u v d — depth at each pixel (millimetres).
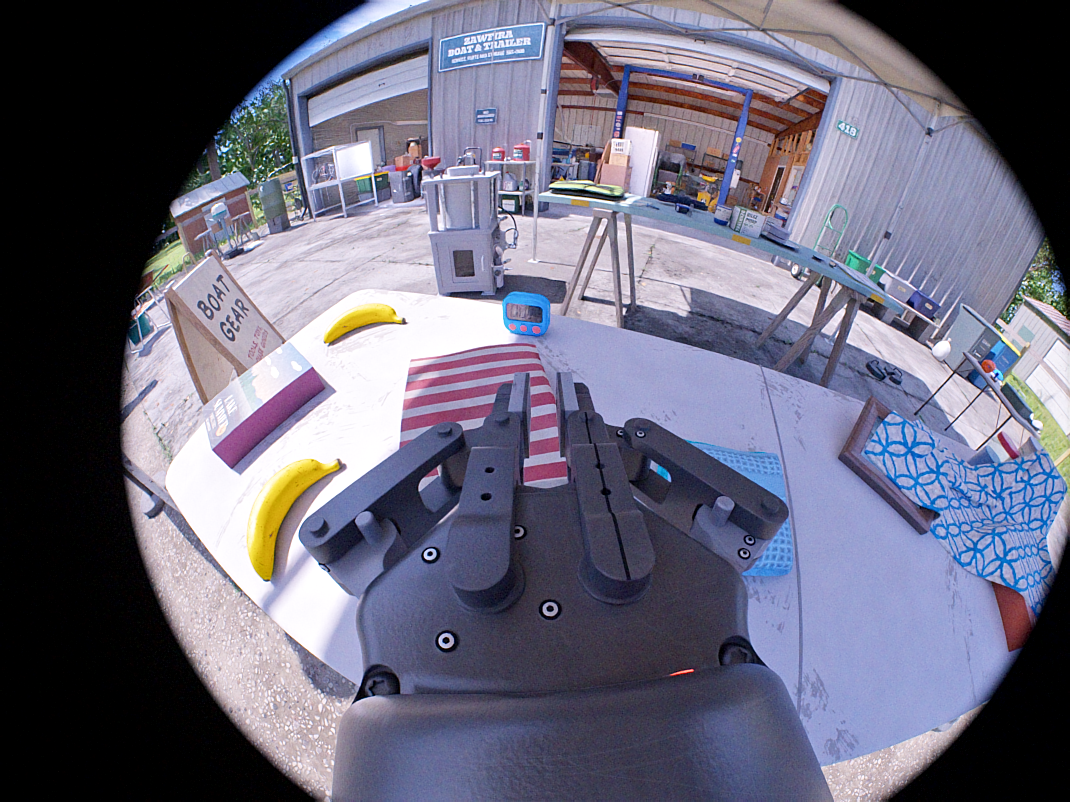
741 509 75
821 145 2503
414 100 5283
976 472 370
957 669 159
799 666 202
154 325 1503
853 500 343
